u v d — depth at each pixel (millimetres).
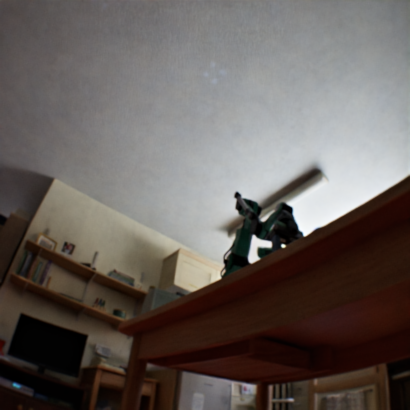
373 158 2252
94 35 1729
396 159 2219
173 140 2362
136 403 763
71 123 2306
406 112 1875
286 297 505
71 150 2535
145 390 1976
